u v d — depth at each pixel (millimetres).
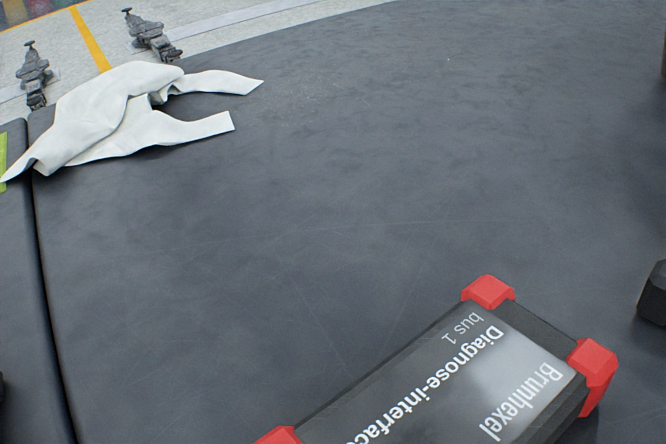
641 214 448
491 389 278
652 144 540
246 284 426
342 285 416
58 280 449
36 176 610
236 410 332
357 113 647
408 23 918
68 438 323
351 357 360
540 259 417
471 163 536
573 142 554
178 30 4483
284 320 392
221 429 322
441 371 291
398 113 637
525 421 259
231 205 516
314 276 427
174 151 616
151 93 701
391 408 275
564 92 653
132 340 387
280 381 349
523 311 320
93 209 535
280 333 382
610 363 279
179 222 502
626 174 499
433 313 384
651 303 339
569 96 643
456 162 540
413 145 574
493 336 307
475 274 411
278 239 468
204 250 465
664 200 460
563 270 404
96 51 4350
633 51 763
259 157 584
